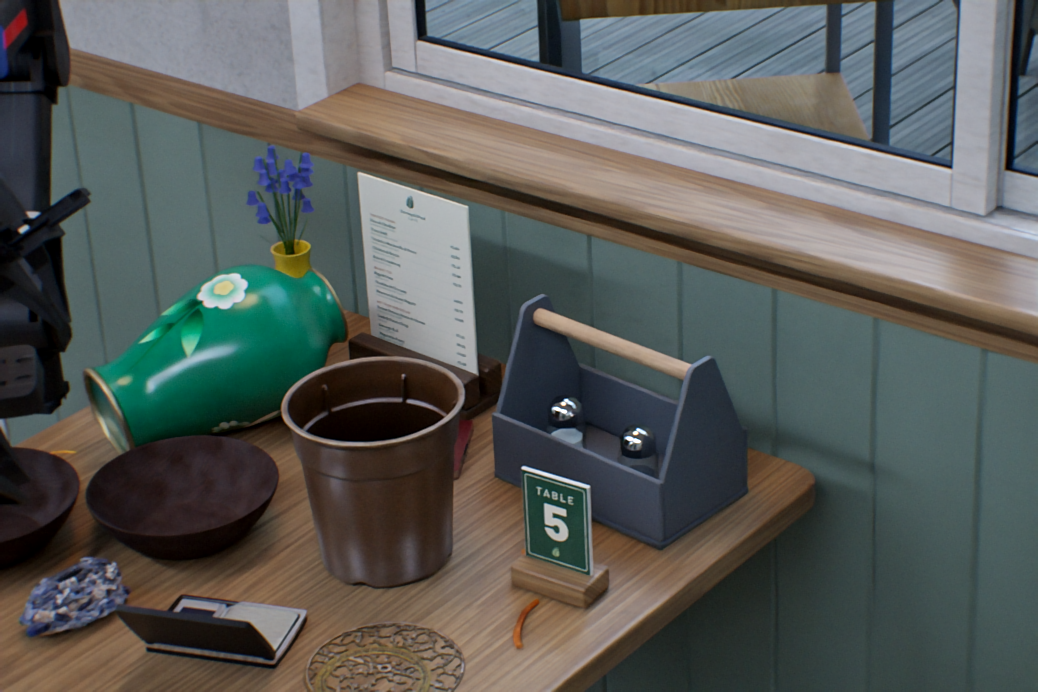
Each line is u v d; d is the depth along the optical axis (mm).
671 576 2116
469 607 2086
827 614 2402
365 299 2658
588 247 2414
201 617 1961
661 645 2574
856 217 2235
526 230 2458
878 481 2292
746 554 2178
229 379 2299
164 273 2870
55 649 2058
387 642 2044
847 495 2323
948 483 2239
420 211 2345
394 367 2167
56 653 2052
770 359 2317
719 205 2273
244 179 2709
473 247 2517
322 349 2354
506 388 2248
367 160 2565
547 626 2055
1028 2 5118
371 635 2052
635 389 2282
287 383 2326
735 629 2493
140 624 2001
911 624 2337
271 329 2307
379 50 2569
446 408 2145
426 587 2117
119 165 2842
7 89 2395
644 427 2181
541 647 2027
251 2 2593
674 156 2366
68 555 2191
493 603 2090
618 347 2179
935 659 2335
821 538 2367
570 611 2073
